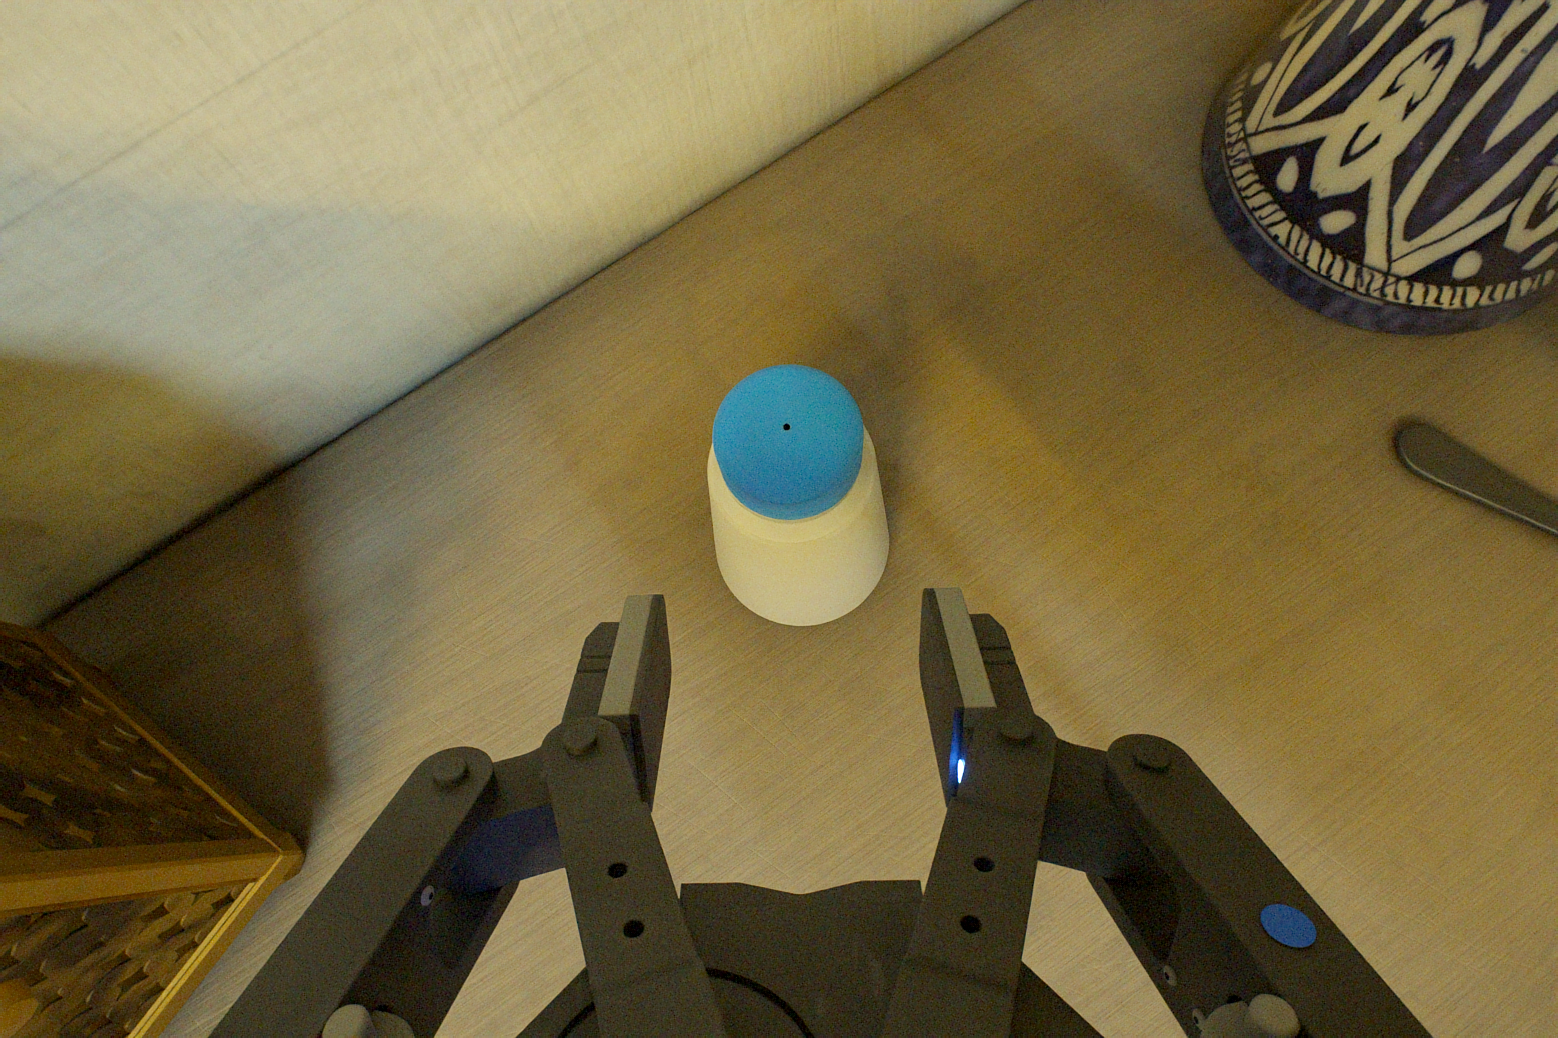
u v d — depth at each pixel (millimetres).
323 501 360
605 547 347
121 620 354
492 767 141
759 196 382
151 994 283
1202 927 120
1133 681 321
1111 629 326
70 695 298
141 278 266
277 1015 108
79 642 352
